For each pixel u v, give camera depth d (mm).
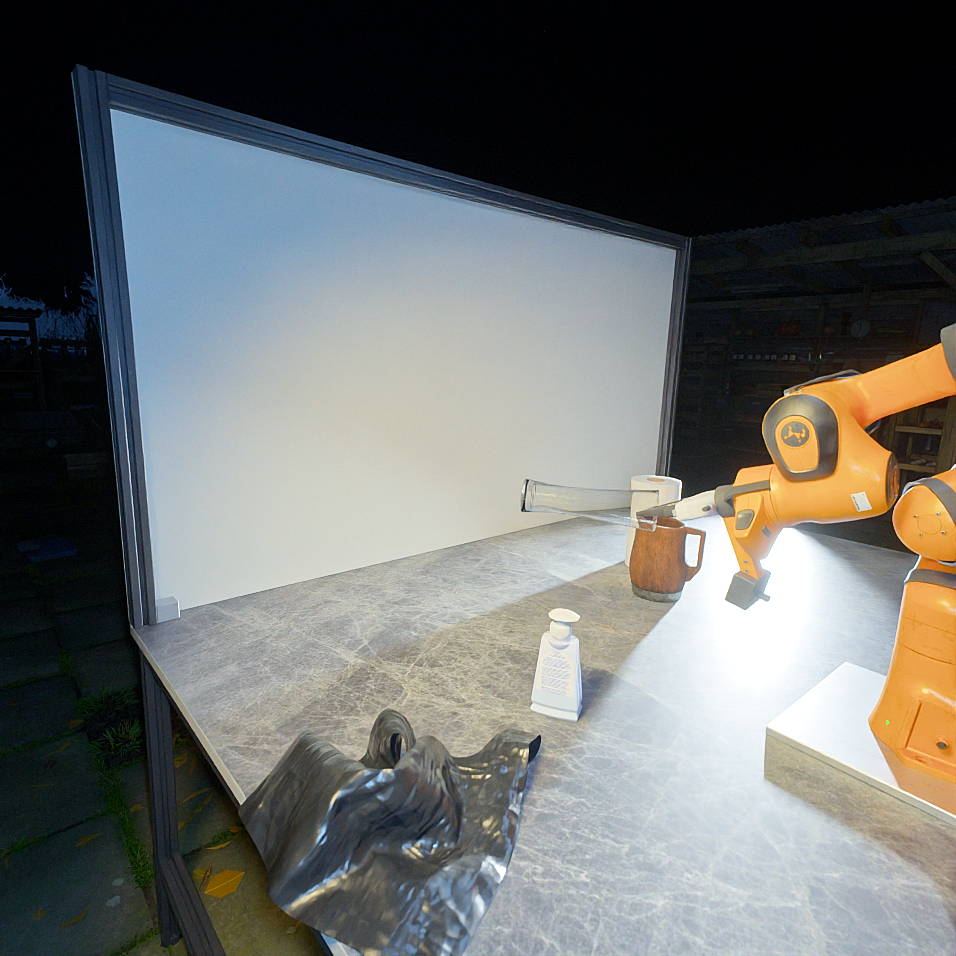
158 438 1169
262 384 1280
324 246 1318
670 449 2297
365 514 1502
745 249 5641
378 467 1503
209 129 1112
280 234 1254
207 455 1232
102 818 1658
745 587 861
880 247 4946
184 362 1176
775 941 581
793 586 1481
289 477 1355
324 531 1435
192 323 1174
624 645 1148
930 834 719
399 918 573
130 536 1130
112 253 1047
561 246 1790
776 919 603
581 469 2031
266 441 1307
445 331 1567
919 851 694
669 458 2304
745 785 784
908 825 731
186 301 1161
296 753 727
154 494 1181
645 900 616
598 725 898
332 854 622
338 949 567
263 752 819
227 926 1360
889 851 692
